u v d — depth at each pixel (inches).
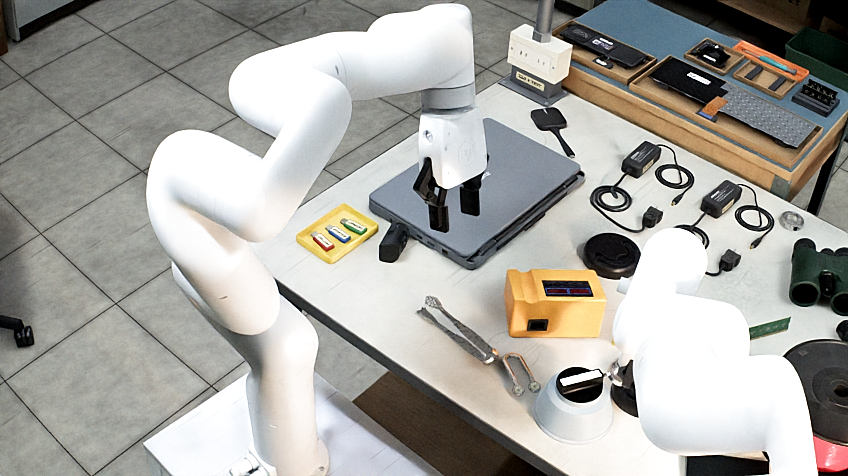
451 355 60.91
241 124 125.64
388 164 74.37
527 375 59.80
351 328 61.53
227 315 46.08
